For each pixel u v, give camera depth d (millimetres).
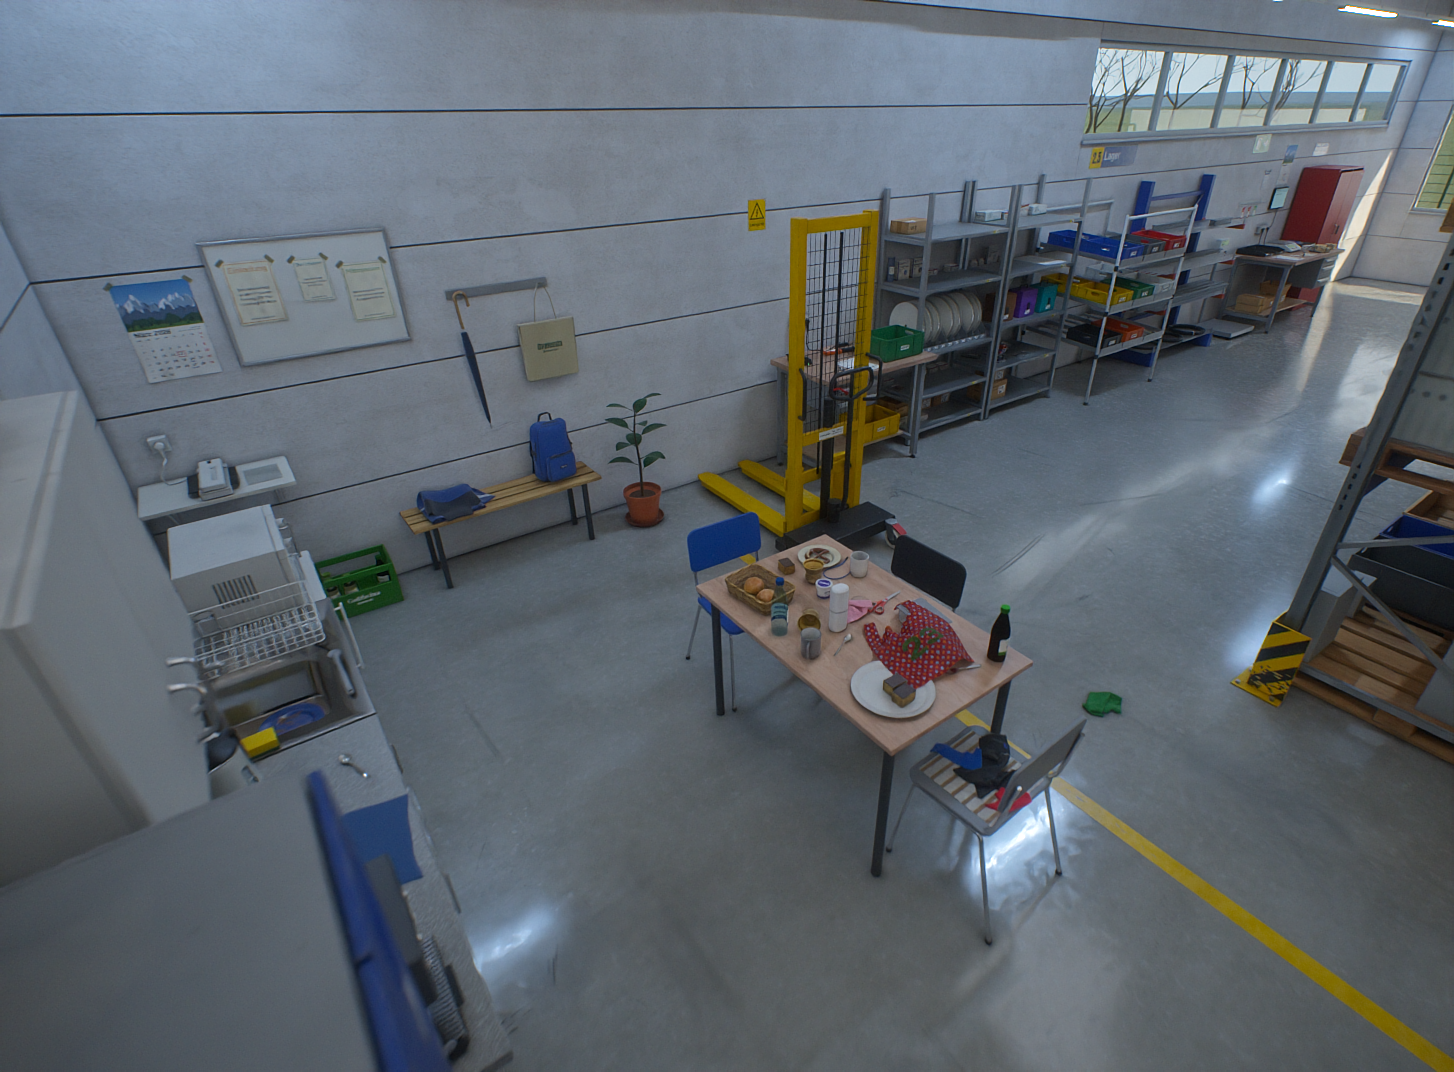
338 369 4021
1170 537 5007
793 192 5284
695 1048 2312
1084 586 4507
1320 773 3236
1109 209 7624
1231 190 8945
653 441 5429
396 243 3944
